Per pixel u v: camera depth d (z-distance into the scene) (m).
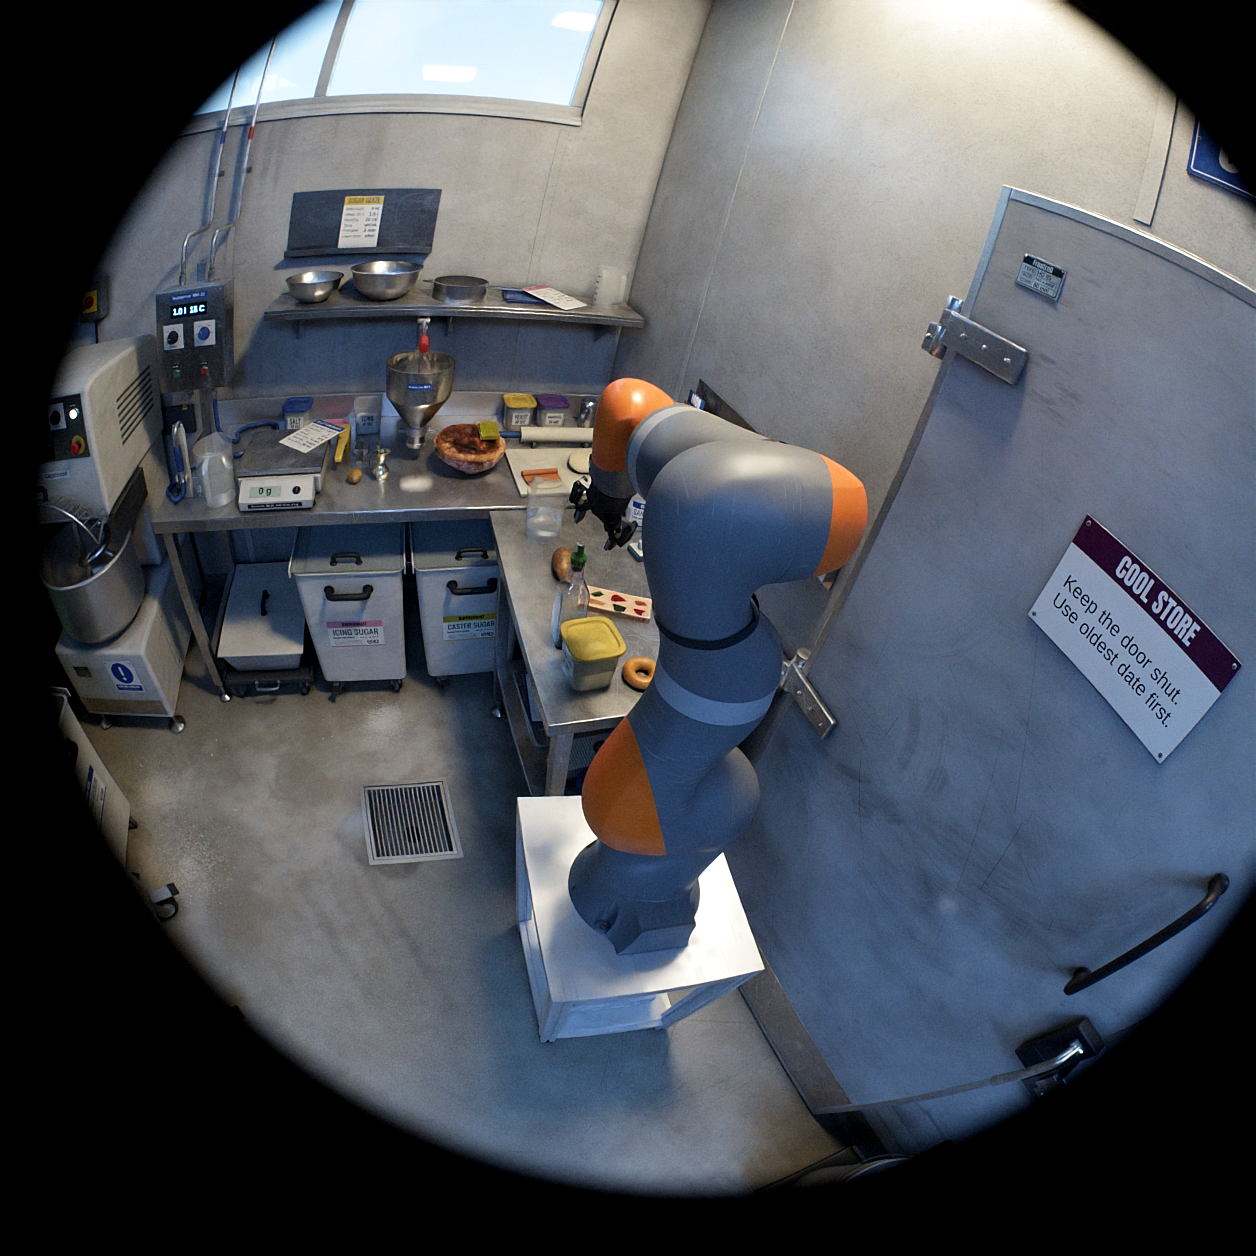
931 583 0.905
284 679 1.830
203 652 1.597
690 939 0.888
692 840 0.684
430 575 1.833
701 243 1.703
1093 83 0.533
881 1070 0.888
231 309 1.342
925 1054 0.789
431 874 1.559
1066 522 0.678
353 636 1.850
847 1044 1.007
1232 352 0.425
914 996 0.855
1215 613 0.476
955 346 0.806
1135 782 0.556
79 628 1.080
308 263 1.612
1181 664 0.514
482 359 2.160
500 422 2.269
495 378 2.231
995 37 0.660
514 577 1.517
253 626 1.807
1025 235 0.670
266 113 1.158
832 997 1.079
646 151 1.879
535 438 2.128
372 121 1.393
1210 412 0.468
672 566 0.518
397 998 1.155
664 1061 1.216
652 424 0.705
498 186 1.761
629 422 0.828
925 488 0.909
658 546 0.521
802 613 1.365
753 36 1.329
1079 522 0.659
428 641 2.006
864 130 1.029
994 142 0.754
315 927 1.234
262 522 1.451
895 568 0.977
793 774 1.247
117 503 1.192
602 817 0.673
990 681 0.796
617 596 1.532
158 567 1.587
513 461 2.010
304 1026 0.930
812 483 0.520
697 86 1.661
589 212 1.962
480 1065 1.060
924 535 0.916
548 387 2.352
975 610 0.825
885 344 1.081
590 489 1.015
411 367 1.793
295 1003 0.982
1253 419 0.414
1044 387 0.691
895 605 0.979
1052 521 0.699
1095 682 0.630
